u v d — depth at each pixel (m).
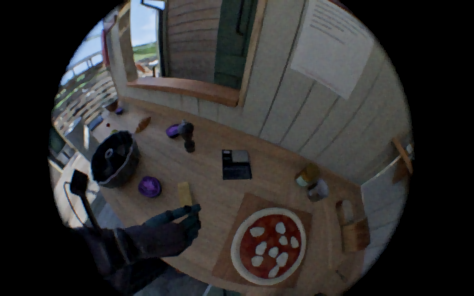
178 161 0.395
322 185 0.353
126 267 0.115
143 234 0.094
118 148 0.351
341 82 0.173
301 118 0.316
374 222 0.150
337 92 0.198
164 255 0.106
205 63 0.958
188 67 1.038
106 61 0.301
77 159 0.848
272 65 0.240
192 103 0.452
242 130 0.460
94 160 0.226
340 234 0.227
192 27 0.647
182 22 0.599
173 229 0.126
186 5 0.429
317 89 0.228
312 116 0.292
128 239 0.076
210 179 0.371
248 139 0.462
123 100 0.652
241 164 0.424
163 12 0.459
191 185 0.346
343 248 0.173
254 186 0.375
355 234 0.156
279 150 0.435
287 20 0.127
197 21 0.591
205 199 0.324
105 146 0.289
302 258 0.193
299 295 0.102
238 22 0.192
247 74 0.285
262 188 0.373
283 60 0.217
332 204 0.320
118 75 0.459
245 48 0.298
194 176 0.368
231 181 0.377
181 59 0.972
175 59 0.985
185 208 0.168
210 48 0.810
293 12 0.102
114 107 0.549
